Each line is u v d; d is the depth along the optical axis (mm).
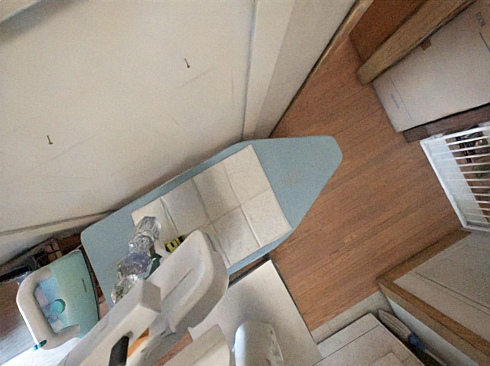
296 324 628
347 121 1448
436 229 1411
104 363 125
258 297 632
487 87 896
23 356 1358
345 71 1467
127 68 208
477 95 939
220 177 552
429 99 1141
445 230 1411
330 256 1399
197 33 215
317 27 370
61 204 451
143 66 216
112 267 541
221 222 546
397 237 1407
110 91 224
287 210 551
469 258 1162
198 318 176
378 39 1288
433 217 1415
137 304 126
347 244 1403
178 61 237
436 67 1043
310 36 387
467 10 850
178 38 207
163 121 351
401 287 1215
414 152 1438
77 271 518
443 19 885
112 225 547
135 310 125
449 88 1030
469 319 904
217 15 207
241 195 550
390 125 1447
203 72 283
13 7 113
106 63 190
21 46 142
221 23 219
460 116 1074
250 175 552
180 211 547
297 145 560
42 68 163
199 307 165
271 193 549
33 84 171
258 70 344
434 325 994
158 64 225
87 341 128
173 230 544
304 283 1389
